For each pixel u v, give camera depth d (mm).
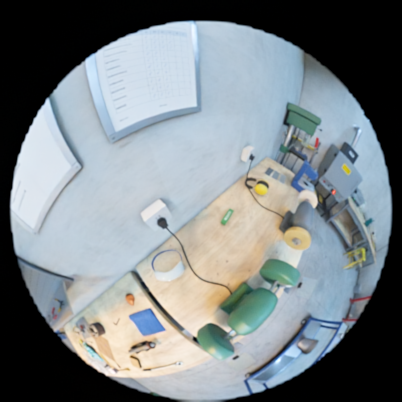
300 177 667
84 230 178
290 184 773
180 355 193
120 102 87
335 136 558
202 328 226
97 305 294
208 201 649
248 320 197
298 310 668
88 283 242
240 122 360
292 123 643
